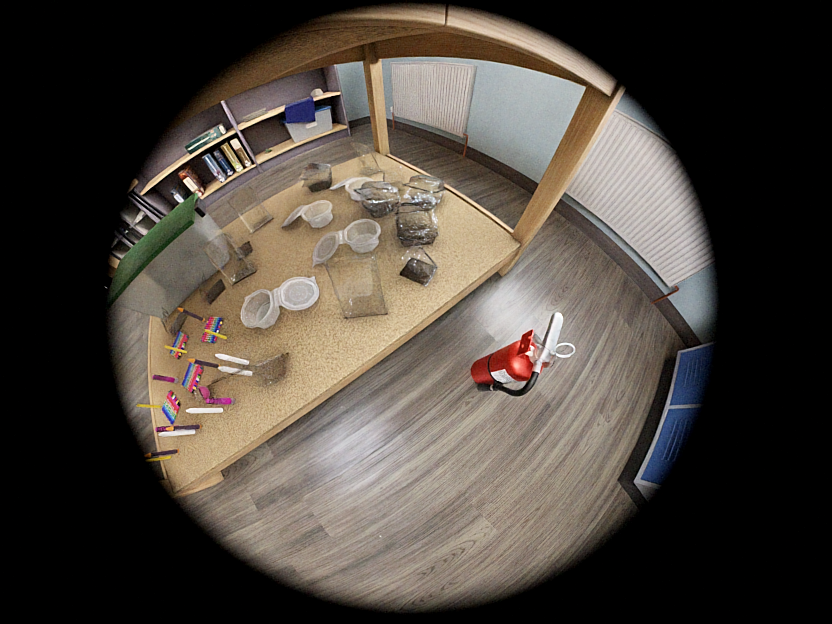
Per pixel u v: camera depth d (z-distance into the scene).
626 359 0.656
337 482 0.505
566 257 0.916
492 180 1.234
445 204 0.736
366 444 0.568
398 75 1.169
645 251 0.696
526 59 0.250
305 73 1.097
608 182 0.692
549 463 0.510
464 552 0.389
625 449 0.484
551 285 0.833
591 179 0.758
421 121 1.427
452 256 0.614
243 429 0.381
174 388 0.406
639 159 0.496
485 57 0.307
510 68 0.663
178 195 1.017
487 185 1.197
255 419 0.396
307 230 0.685
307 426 0.585
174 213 0.453
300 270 0.599
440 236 0.653
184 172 0.922
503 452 0.544
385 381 0.663
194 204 0.463
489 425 0.589
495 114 0.964
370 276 0.582
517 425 0.582
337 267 0.600
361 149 1.506
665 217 0.527
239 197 1.277
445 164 1.329
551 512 0.425
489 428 0.584
